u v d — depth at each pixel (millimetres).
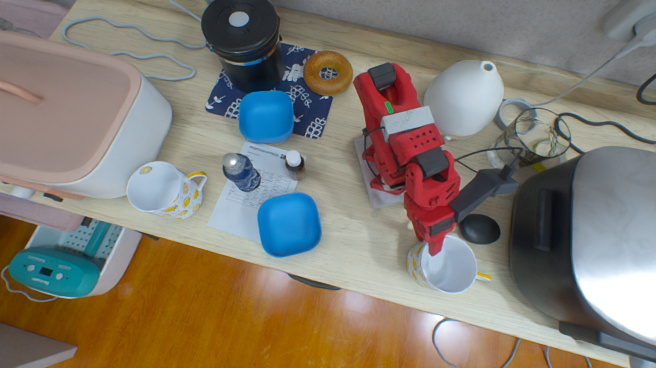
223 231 485
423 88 587
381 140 373
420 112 329
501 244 489
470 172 530
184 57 598
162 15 633
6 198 890
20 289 1220
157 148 497
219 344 1171
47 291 1053
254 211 496
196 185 483
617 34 418
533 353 1187
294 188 511
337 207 503
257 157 529
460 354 1179
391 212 502
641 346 361
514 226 461
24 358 977
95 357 1147
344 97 576
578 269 330
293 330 1194
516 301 460
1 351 981
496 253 484
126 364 1142
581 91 556
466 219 481
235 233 484
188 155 528
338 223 494
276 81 562
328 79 551
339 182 518
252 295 1233
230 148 534
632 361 391
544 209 385
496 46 530
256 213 495
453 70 459
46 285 1045
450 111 466
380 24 551
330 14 559
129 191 421
